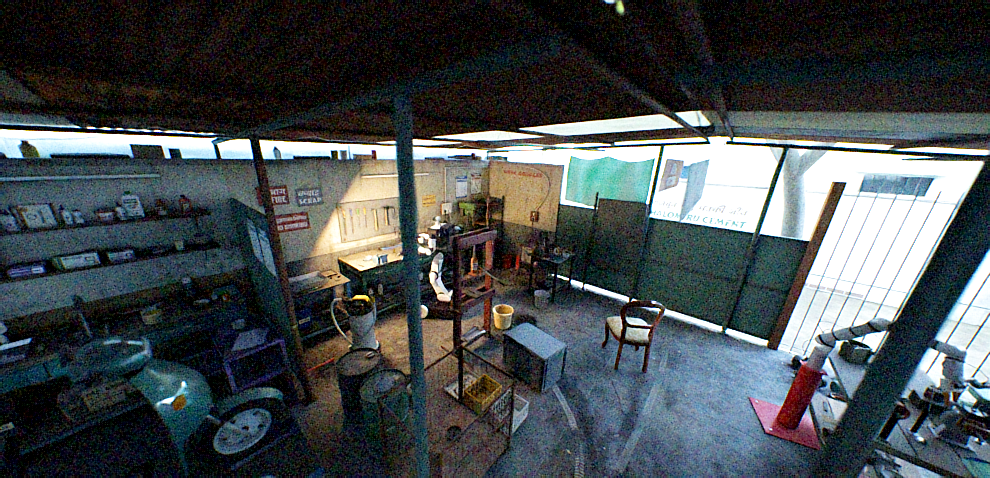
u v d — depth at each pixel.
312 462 1.866
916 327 0.613
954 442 1.755
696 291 4.306
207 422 1.662
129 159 2.514
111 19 0.643
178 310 2.704
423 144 4.687
